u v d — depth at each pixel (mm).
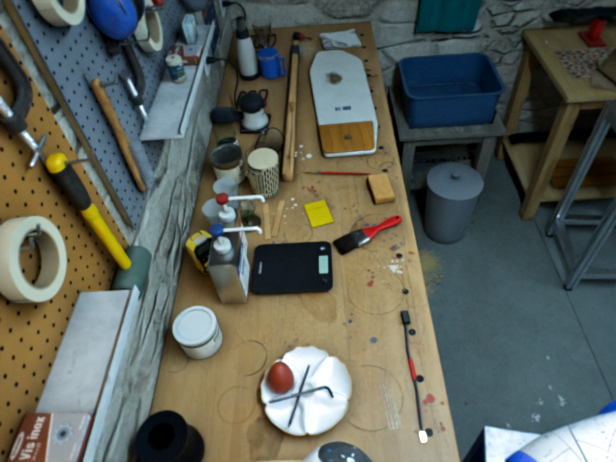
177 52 1218
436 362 1086
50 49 709
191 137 1498
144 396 1037
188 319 1112
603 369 1956
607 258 2328
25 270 626
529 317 2141
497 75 2210
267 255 1308
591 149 1989
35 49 691
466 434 1822
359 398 1042
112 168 893
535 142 2707
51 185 695
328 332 1156
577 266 2106
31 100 614
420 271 1260
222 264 1104
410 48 2388
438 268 2356
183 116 1070
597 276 2117
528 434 1113
